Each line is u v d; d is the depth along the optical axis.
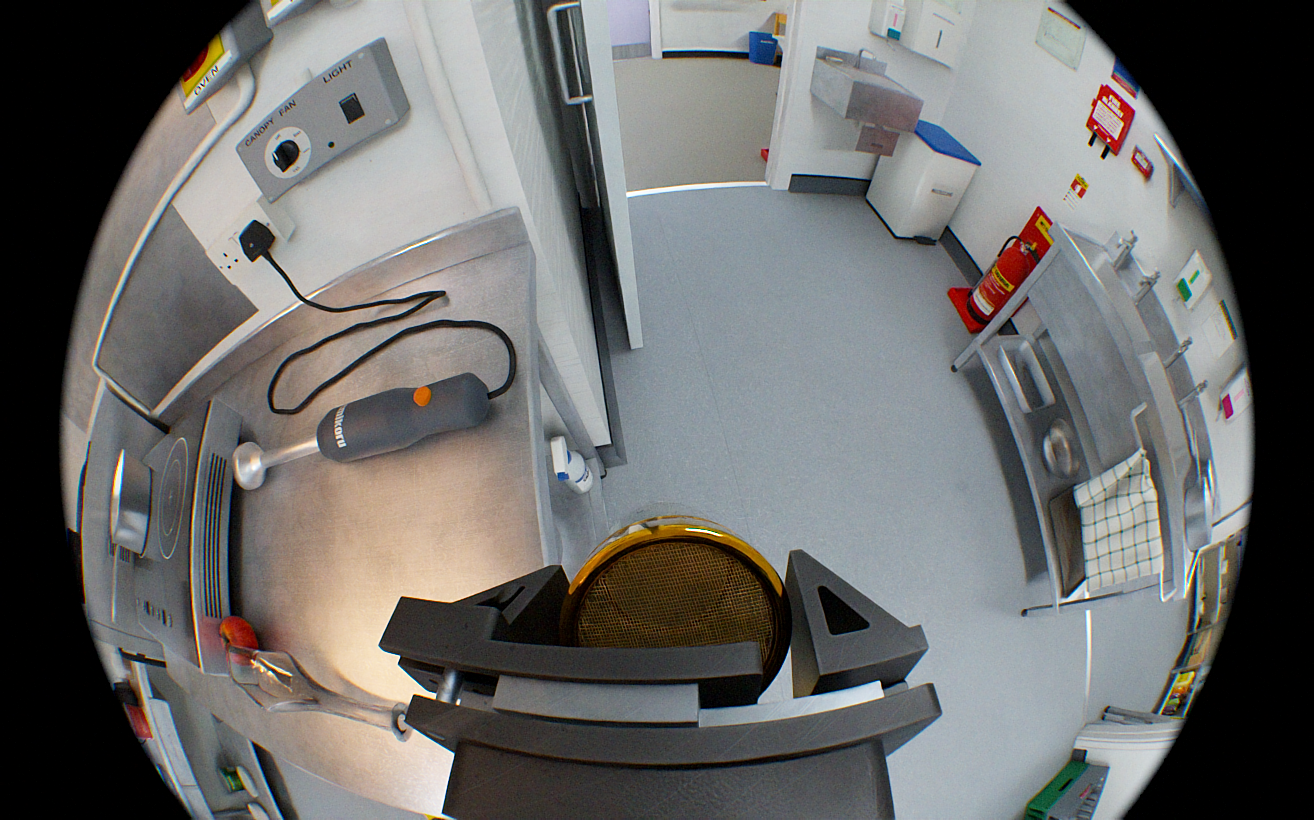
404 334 0.433
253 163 0.165
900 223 1.602
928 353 1.443
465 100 0.274
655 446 1.332
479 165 0.361
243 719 0.225
